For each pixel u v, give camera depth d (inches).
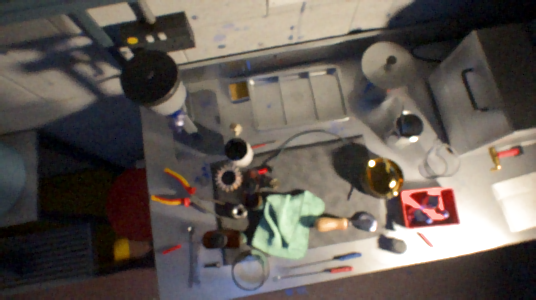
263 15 30.60
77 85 36.11
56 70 32.68
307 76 38.54
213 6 28.17
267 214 33.73
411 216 33.10
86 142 53.03
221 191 35.43
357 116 37.27
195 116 37.48
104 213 69.87
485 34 28.57
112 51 30.10
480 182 35.03
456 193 34.81
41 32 27.14
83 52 30.78
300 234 33.84
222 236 26.12
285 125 36.06
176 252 34.04
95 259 52.42
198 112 37.60
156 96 22.18
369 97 36.65
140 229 50.75
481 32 28.63
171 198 35.47
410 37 37.67
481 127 30.00
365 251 33.58
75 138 50.55
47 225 69.52
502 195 34.57
